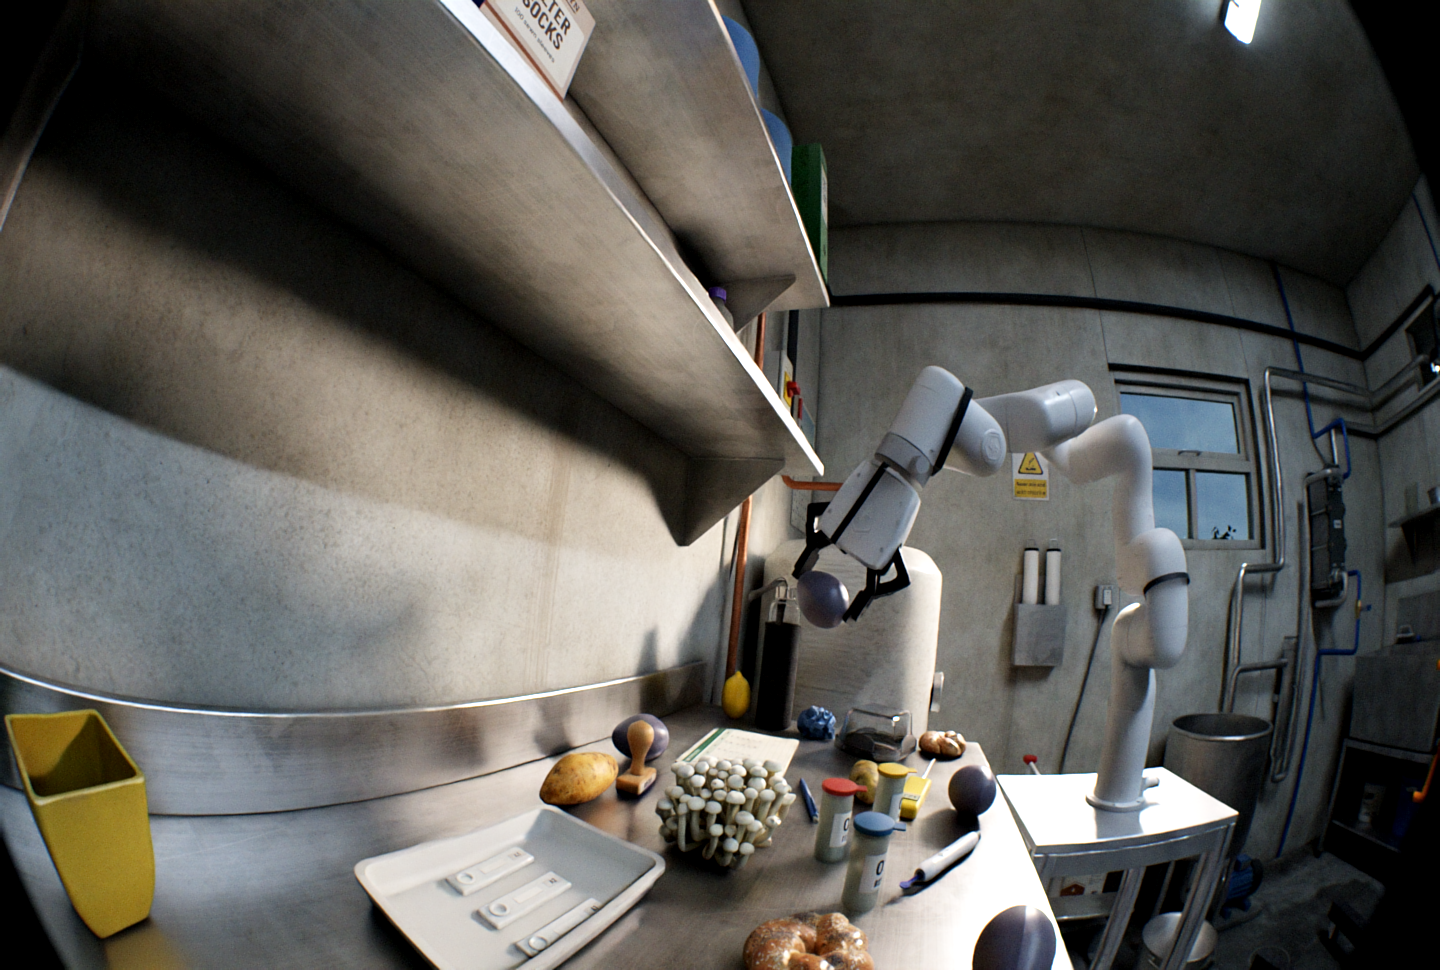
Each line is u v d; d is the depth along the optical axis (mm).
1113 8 691
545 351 540
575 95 551
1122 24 720
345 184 256
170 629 177
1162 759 1134
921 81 1300
